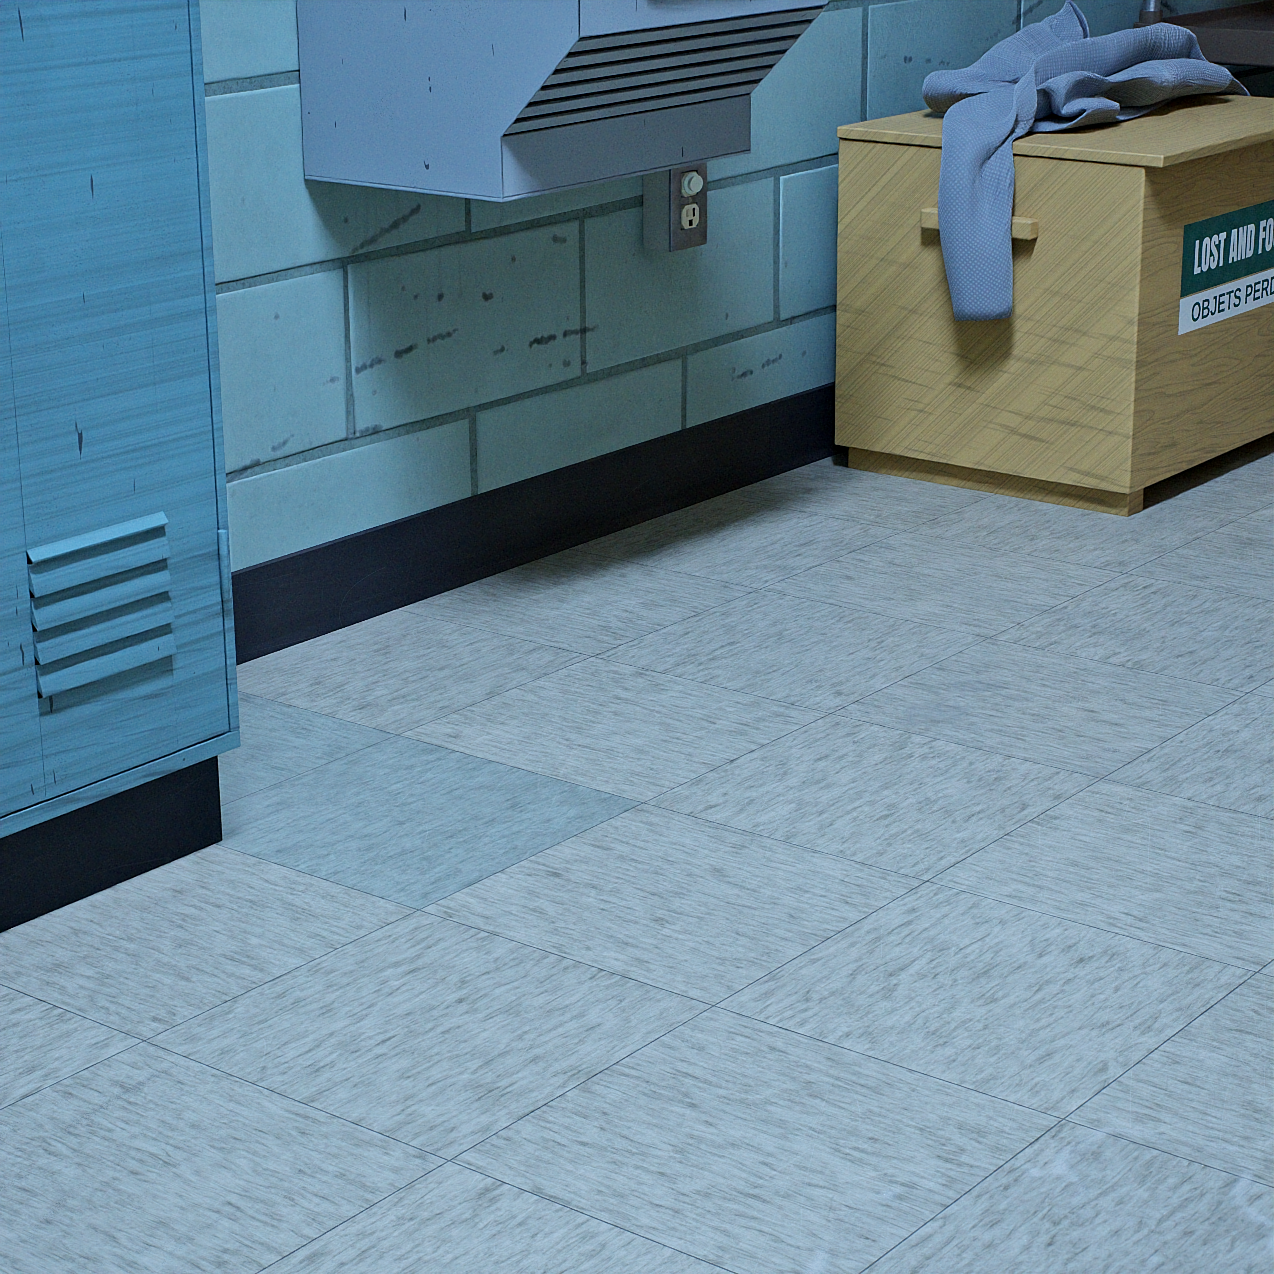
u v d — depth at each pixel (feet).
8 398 6.960
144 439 7.351
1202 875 7.710
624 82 9.045
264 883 7.707
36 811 7.289
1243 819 8.108
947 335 11.530
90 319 7.126
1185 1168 6.125
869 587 10.372
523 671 9.460
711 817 8.156
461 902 7.569
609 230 10.789
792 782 8.426
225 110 9.065
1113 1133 6.282
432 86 8.936
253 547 9.540
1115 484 11.210
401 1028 6.826
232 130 9.106
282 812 8.221
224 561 7.644
